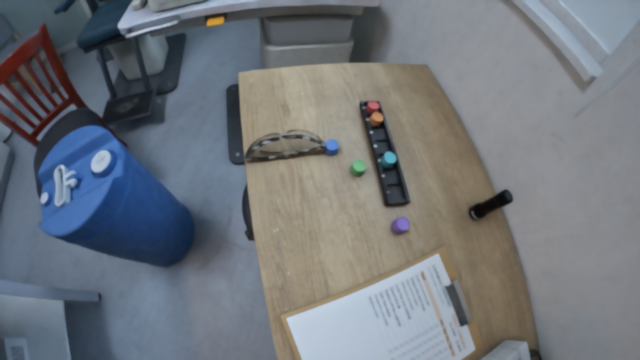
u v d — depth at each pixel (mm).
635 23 141
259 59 1619
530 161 402
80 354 782
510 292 406
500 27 382
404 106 565
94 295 881
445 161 513
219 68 1559
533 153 391
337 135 511
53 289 631
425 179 489
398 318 374
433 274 408
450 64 573
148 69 1415
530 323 379
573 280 307
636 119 166
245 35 1733
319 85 564
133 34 521
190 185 1210
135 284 984
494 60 430
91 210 469
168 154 1268
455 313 380
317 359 340
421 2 597
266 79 559
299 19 746
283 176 463
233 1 579
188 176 1229
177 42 1628
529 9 284
